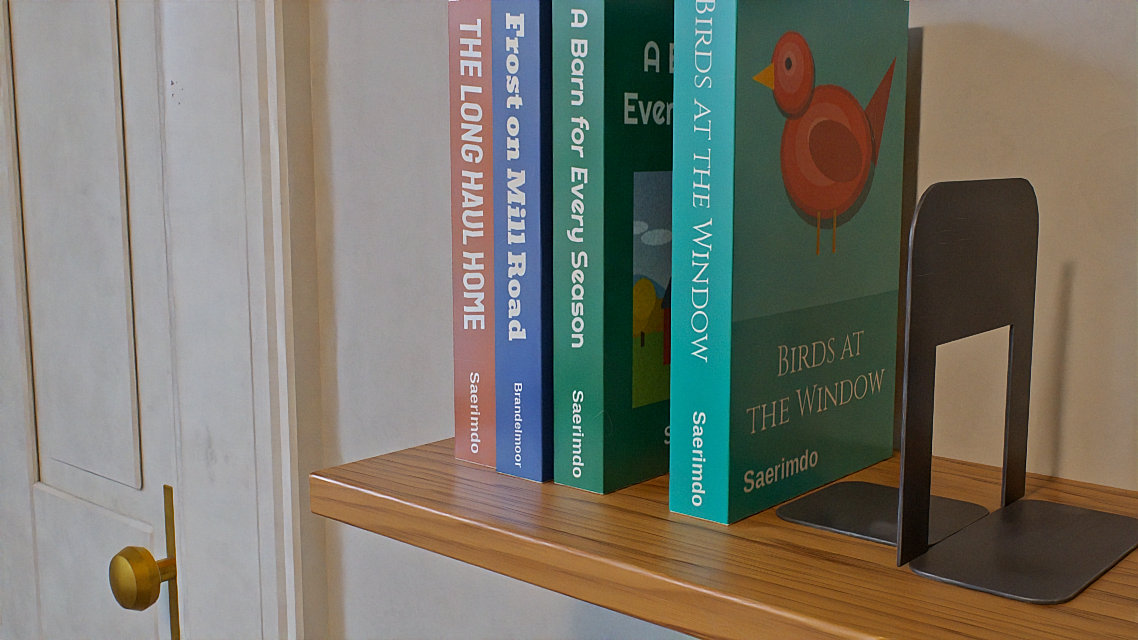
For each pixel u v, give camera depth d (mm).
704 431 455
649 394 510
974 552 419
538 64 486
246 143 847
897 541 404
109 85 1087
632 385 501
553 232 495
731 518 454
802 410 487
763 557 419
